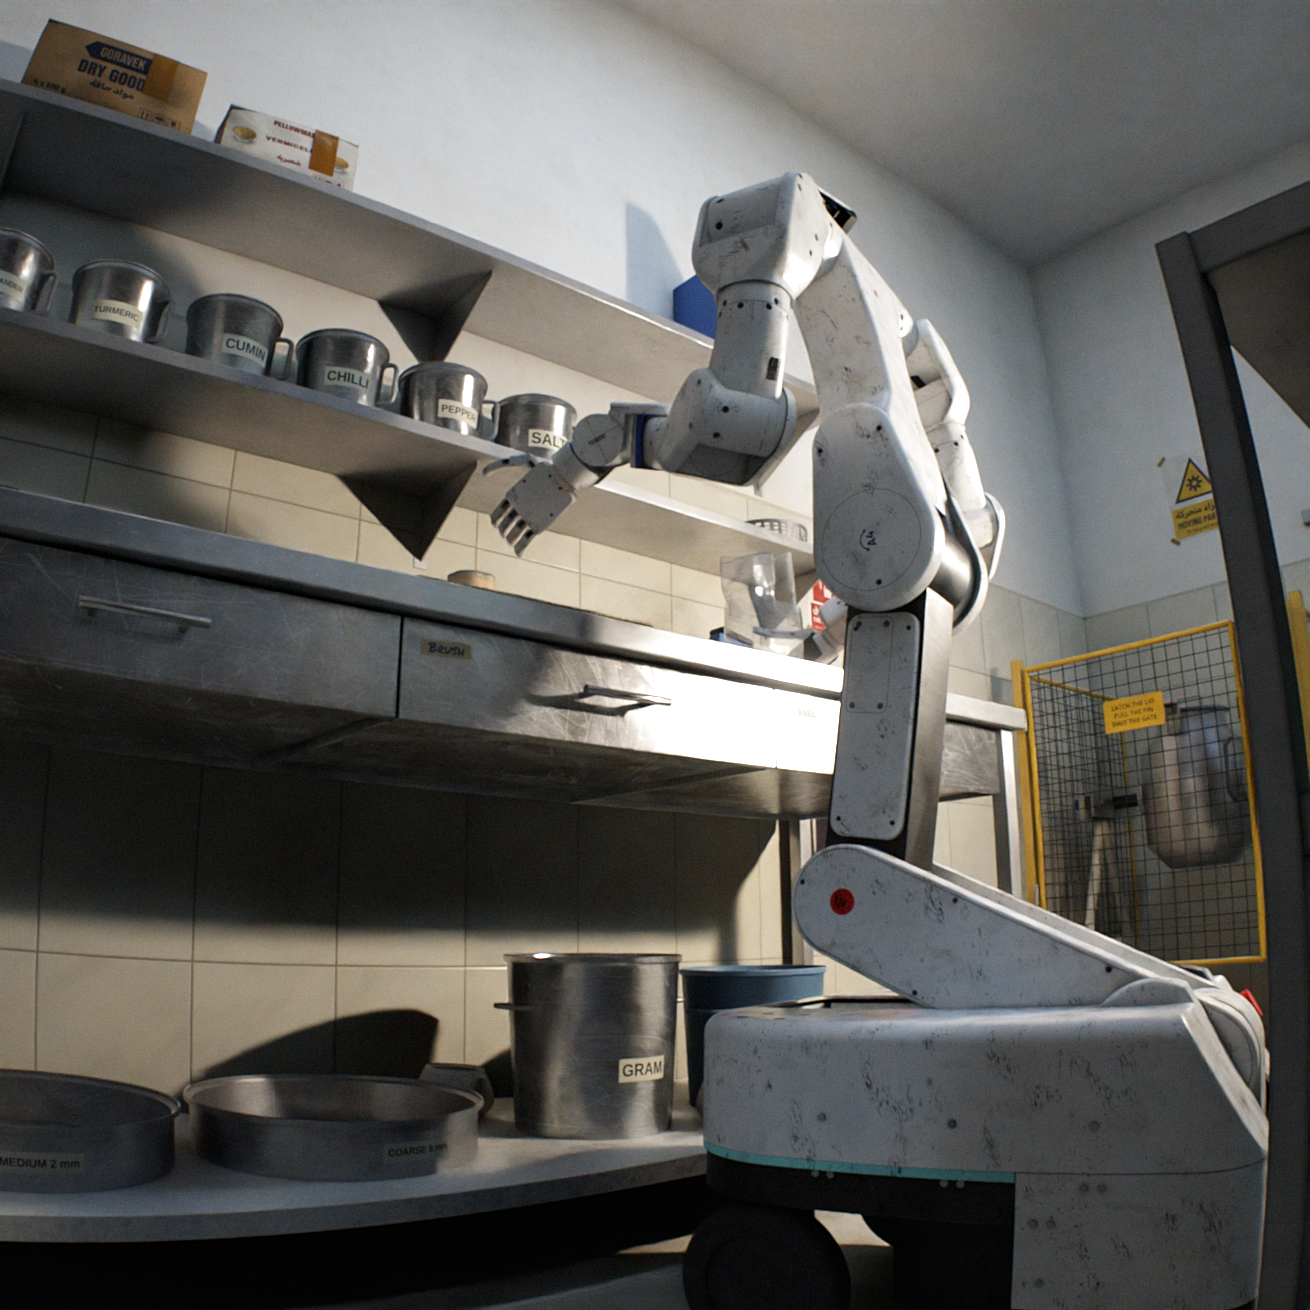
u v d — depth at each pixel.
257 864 1.642
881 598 1.188
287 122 1.694
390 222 1.769
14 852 1.404
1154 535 3.383
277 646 1.131
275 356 1.849
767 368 1.189
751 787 1.855
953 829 2.816
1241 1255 0.697
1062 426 3.743
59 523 0.974
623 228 2.504
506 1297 1.145
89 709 1.217
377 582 1.191
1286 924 0.500
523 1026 1.503
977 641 3.082
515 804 1.974
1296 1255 0.443
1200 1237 0.710
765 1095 0.979
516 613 1.303
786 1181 0.946
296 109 1.977
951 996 1.050
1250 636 0.546
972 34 2.774
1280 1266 0.448
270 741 1.414
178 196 1.652
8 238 1.367
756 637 2.478
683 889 2.182
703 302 2.451
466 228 2.194
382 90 2.126
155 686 1.090
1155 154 3.206
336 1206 1.018
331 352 1.711
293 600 1.154
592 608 2.190
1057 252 3.828
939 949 1.070
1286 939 0.498
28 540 0.982
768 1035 0.995
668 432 1.261
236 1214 0.950
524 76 2.410
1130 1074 0.787
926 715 1.214
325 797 1.743
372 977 1.721
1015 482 3.453
